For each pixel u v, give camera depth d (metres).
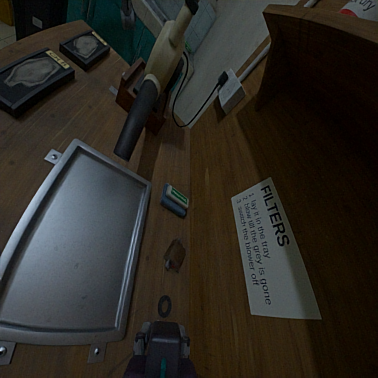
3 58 0.181
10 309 0.117
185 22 0.268
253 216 0.256
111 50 0.443
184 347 0.116
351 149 0.161
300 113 0.242
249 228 0.254
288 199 0.214
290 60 0.241
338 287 0.133
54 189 0.195
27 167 0.179
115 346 0.184
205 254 0.325
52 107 0.235
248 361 0.178
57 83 0.245
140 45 1.004
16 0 0.368
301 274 0.167
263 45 0.416
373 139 0.123
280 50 0.241
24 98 0.185
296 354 0.141
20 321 0.120
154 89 0.313
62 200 0.200
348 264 0.132
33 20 0.445
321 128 0.203
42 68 0.224
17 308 0.122
